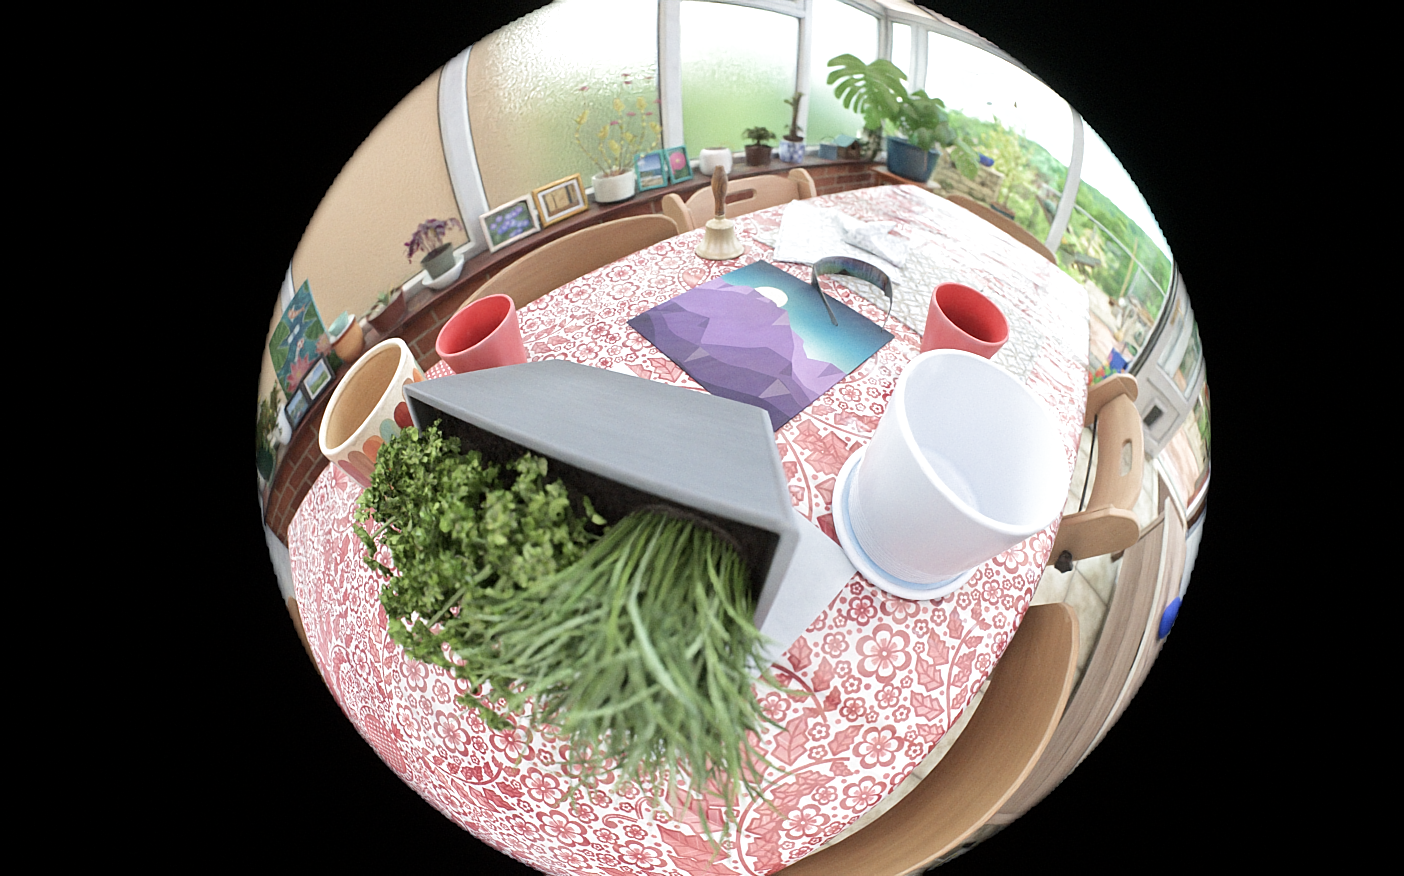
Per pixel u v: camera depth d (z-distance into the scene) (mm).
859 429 369
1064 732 446
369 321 668
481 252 972
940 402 284
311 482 661
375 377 292
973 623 251
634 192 1129
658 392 282
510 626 122
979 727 237
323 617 185
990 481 282
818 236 611
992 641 234
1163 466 1166
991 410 261
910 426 311
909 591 263
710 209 761
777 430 367
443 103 414
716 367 411
